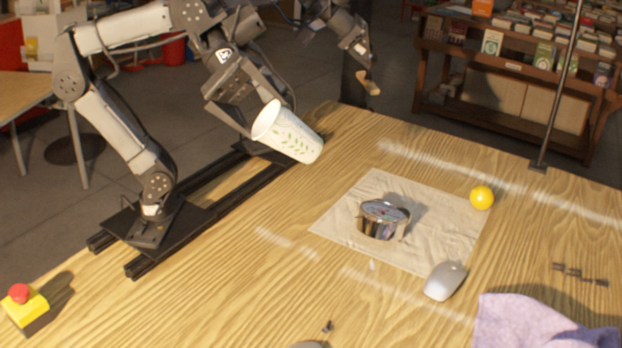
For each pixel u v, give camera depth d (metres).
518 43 3.189
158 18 0.742
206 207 1.089
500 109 3.766
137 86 4.153
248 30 0.799
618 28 4.370
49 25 2.452
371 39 5.987
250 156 1.311
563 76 1.187
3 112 1.893
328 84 4.392
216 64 0.778
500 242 1.030
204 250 0.958
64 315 0.764
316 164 1.293
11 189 2.596
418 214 1.111
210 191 1.148
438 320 0.823
